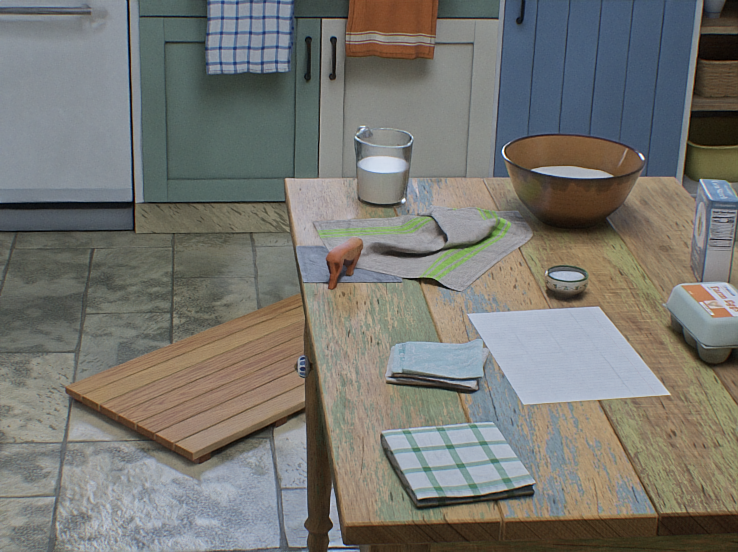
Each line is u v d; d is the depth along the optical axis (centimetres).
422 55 448.6
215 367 378.9
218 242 465.3
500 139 468.8
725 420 205.7
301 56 452.2
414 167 470.2
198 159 461.9
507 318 233.7
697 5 461.0
